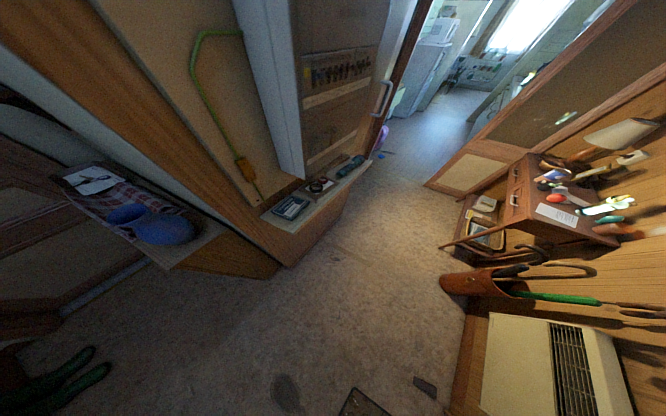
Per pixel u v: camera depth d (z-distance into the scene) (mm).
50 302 1054
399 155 2546
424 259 1461
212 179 289
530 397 623
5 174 671
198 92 190
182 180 250
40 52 118
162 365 968
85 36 127
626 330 599
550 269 936
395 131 3075
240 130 259
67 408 853
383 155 2508
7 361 930
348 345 1060
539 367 655
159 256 448
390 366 1004
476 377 893
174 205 534
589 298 655
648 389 500
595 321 674
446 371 1000
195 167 253
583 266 562
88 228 985
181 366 968
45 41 117
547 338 690
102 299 1168
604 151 1134
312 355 1022
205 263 544
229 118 235
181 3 144
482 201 1612
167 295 1200
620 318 627
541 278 717
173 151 218
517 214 954
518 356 730
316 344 1057
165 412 857
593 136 995
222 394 905
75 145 693
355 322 1141
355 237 1577
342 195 1188
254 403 889
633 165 930
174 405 873
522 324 796
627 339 585
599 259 789
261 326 1105
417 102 3245
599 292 718
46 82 133
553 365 632
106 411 851
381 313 1182
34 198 768
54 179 594
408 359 1028
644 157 901
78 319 1090
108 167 646
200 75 183
